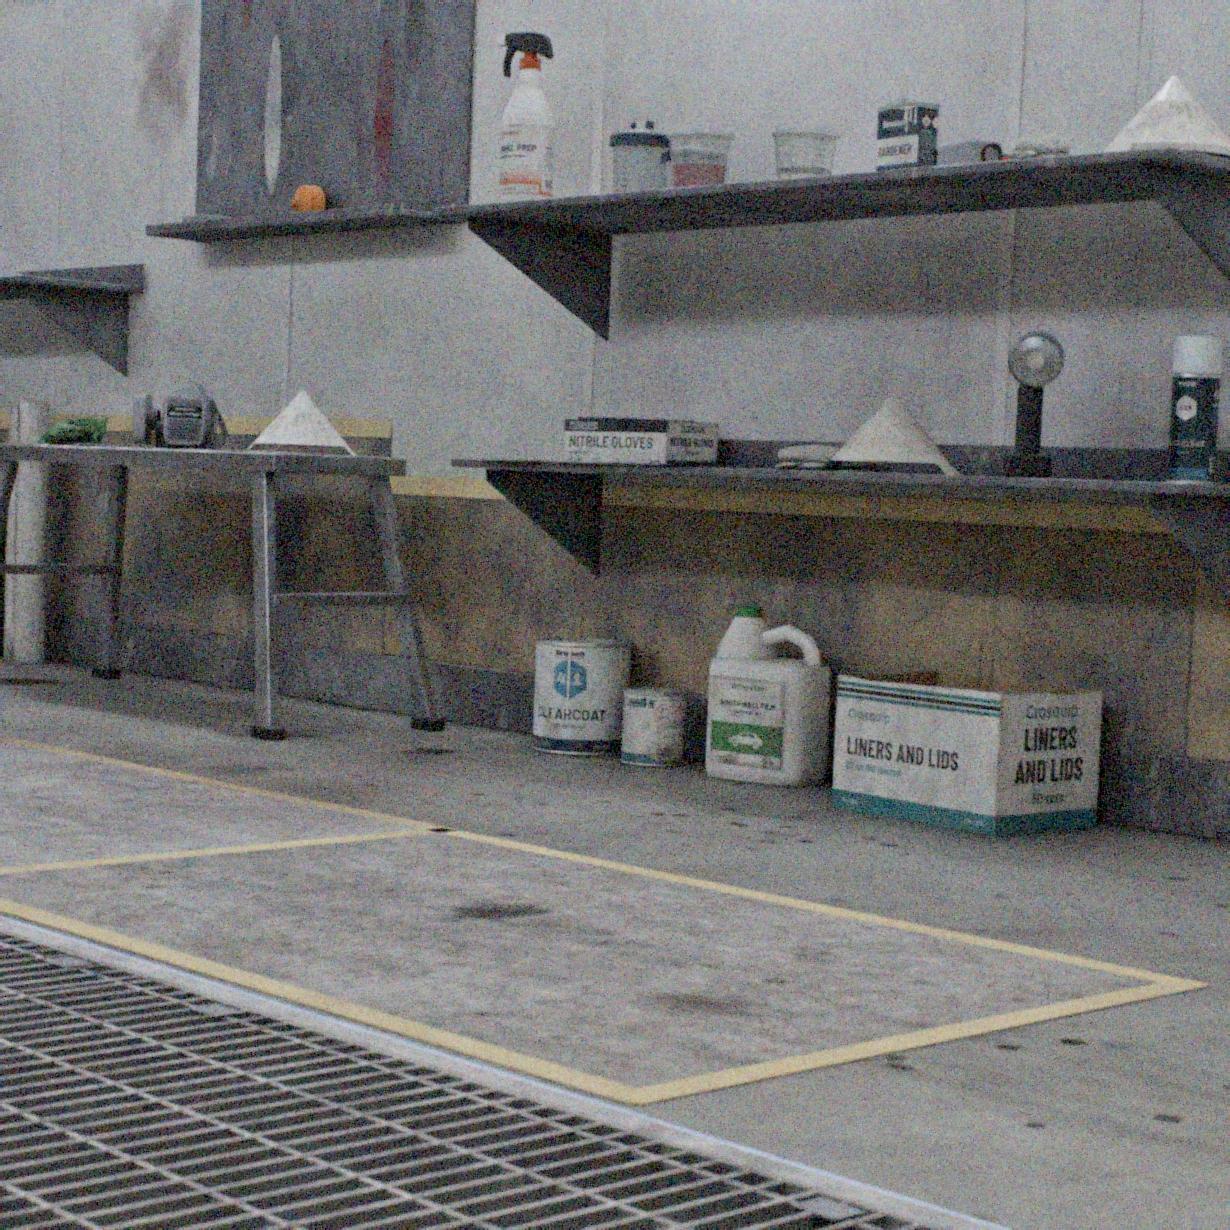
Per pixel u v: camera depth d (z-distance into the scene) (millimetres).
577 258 4240
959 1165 1726
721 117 4122
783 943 2529
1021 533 3673
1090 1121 1861
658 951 2459
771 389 4045
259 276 5094
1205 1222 1613
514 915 2628
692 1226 1566
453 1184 1664
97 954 2343
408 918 2586
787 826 3404
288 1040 2037
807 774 3855
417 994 2213
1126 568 3537
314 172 4929
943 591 3782
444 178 4632
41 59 5718
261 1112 1810
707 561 4151
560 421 4423
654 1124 1805
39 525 5547
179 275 5309
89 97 5567
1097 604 3574
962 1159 1742
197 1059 1950
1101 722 3571
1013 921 2719
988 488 3722
